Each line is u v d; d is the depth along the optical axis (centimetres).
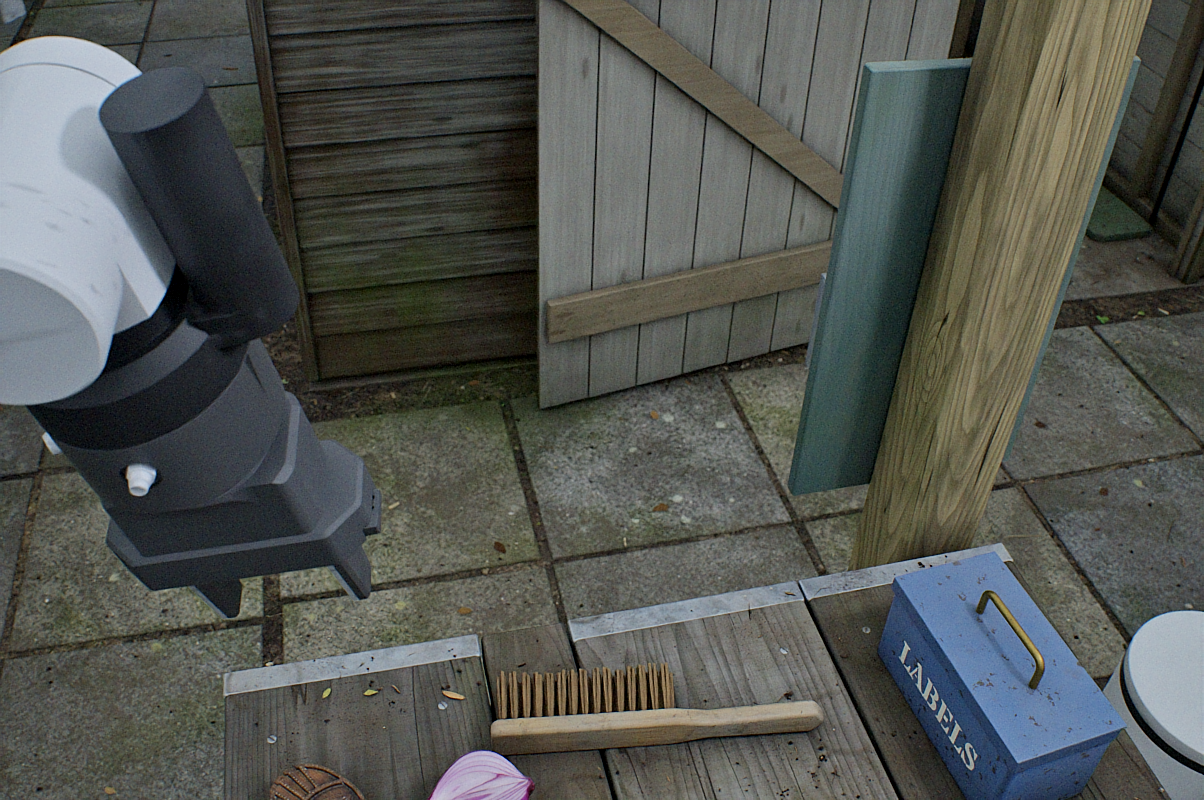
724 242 238.8
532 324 255.9
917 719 94.0
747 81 216.2
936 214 95.6
